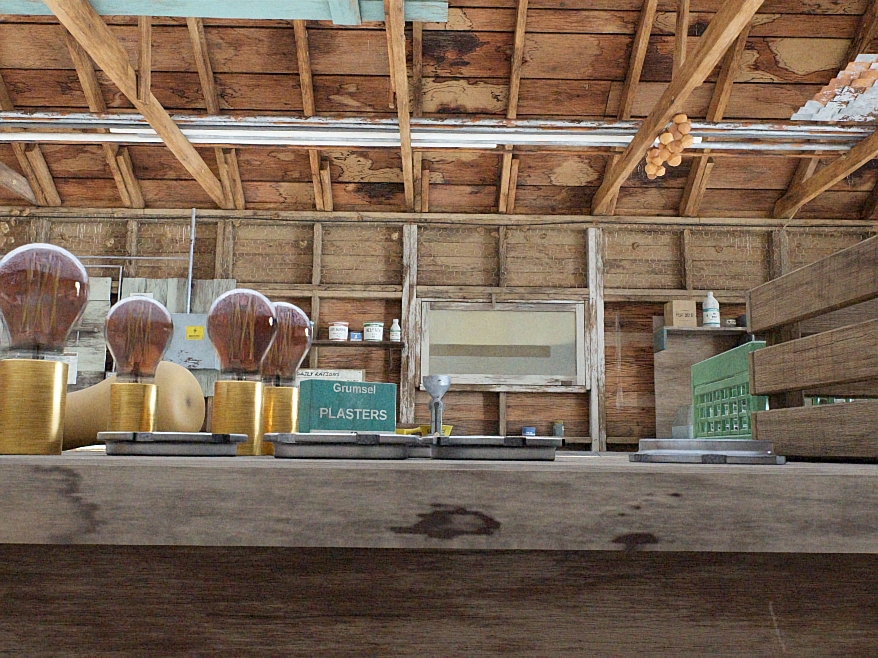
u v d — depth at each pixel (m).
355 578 0.446
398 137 4.299
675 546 0.379
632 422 5.162
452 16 4.368
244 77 4.646
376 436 0.474
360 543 0.378
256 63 4.580
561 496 0.381
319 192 5.103
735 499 0.382
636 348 5.237
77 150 5.027
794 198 5.019
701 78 3.318
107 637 0.439
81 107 4.805
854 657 0.443
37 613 0.441
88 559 0.445
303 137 4.338
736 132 4.180
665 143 3.849
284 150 5.023
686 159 5.060
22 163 4.947
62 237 5.191
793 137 4.233
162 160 5.081
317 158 4.916
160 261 5.283
